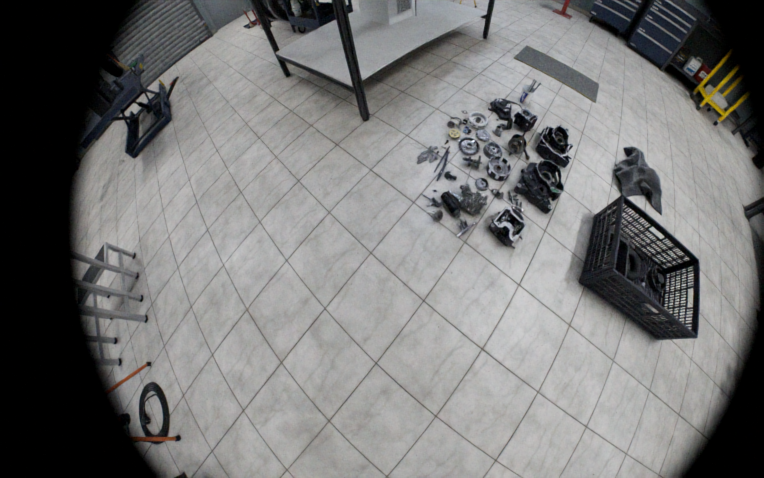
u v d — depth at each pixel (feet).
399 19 4.593
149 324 2.304
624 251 2.506
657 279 2.506
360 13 4.666
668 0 4.363
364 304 2.661
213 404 1.970
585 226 3.080
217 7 7.941
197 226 3.111
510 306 2.630
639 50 6.728
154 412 1.727
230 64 5.919
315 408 2.109
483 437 1.987
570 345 2.376
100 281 2.499
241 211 3.227
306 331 2.501
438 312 2.623
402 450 1.942
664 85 5.786
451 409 2.143
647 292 2.538
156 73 6.832
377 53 3.819
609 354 2.271
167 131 4.518
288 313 2.581
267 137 3.957
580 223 3.103
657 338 2.223
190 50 7.771
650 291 2.539
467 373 2.315
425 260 2.897
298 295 2.685
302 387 2.205
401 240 3.013
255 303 2.611
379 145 3.732
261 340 2.410
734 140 4.865
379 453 1.920
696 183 3.576
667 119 4.650
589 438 1.842
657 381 2.003
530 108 4.240
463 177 3.439
